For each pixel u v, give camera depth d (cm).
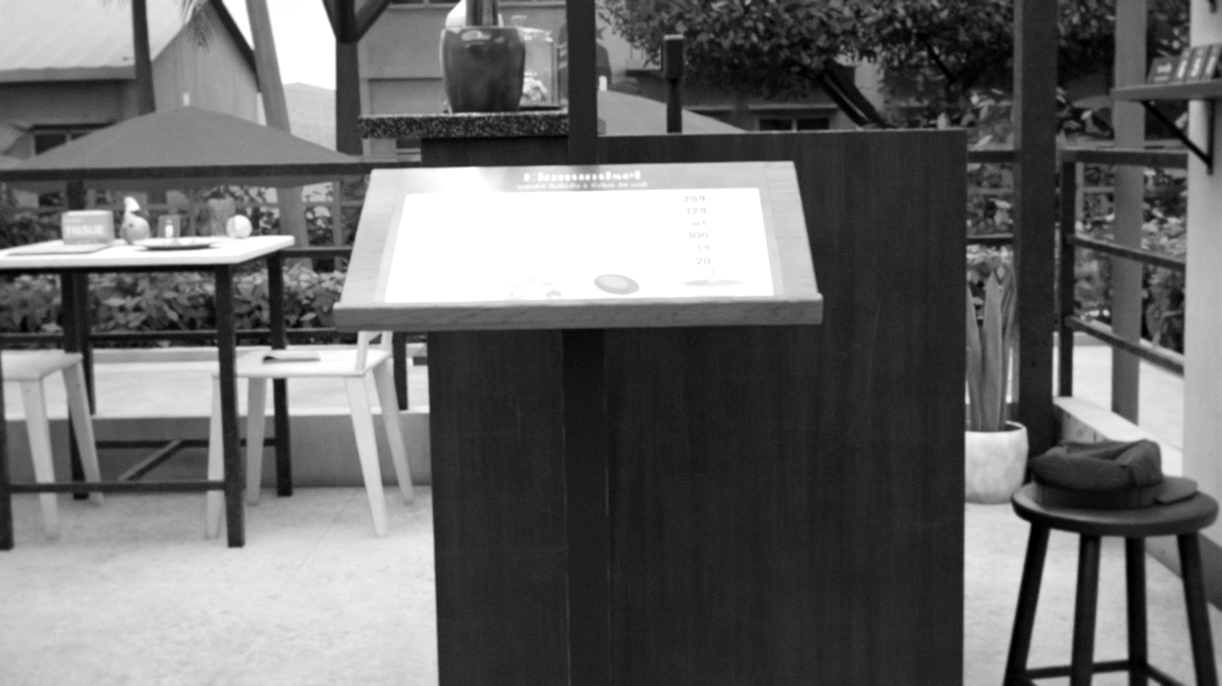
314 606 364.0
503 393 196.1
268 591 376.9
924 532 197.5
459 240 163.3
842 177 192.6
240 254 408.3
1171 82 322.6
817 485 197.0
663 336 195.0
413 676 315.3
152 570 397.1
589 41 177.2
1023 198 464.1
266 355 434.4
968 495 450.4
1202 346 354.6
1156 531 228.2
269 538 427.3
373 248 162.5
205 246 425.8
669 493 197.3
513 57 196.0
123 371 747.7
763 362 195.3
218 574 392.5
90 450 465.7
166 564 402.6
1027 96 460.7
